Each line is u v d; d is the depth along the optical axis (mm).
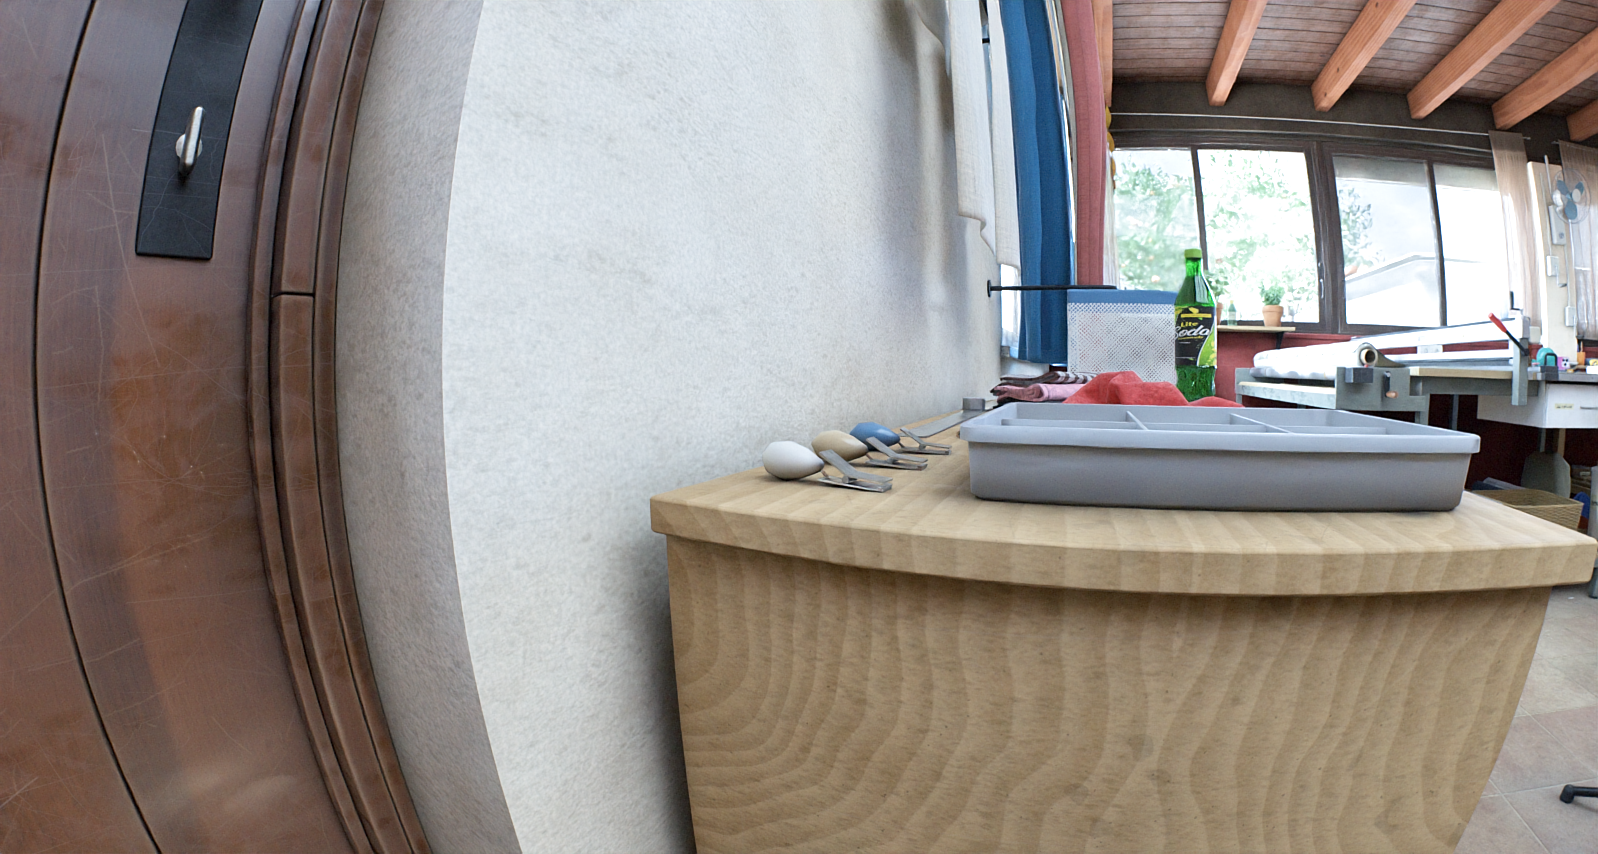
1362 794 144
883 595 235
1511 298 1101
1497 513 150
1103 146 1258
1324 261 2642
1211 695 179
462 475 209
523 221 232
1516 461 2013
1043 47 1319
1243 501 212
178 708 168
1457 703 128
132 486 166
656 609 318
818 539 233
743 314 398
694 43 330
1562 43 1150
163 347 183
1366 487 186
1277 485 205
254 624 222
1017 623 212
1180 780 182
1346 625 156
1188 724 182
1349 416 301
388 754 259
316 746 232
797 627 253
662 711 318
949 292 944
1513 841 390
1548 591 111
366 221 235
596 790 262
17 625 99
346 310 246
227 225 211
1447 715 130
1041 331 1394
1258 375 2633
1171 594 179
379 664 257
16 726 85
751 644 263
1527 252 1897
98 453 149
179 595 183
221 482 214
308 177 227
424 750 243
